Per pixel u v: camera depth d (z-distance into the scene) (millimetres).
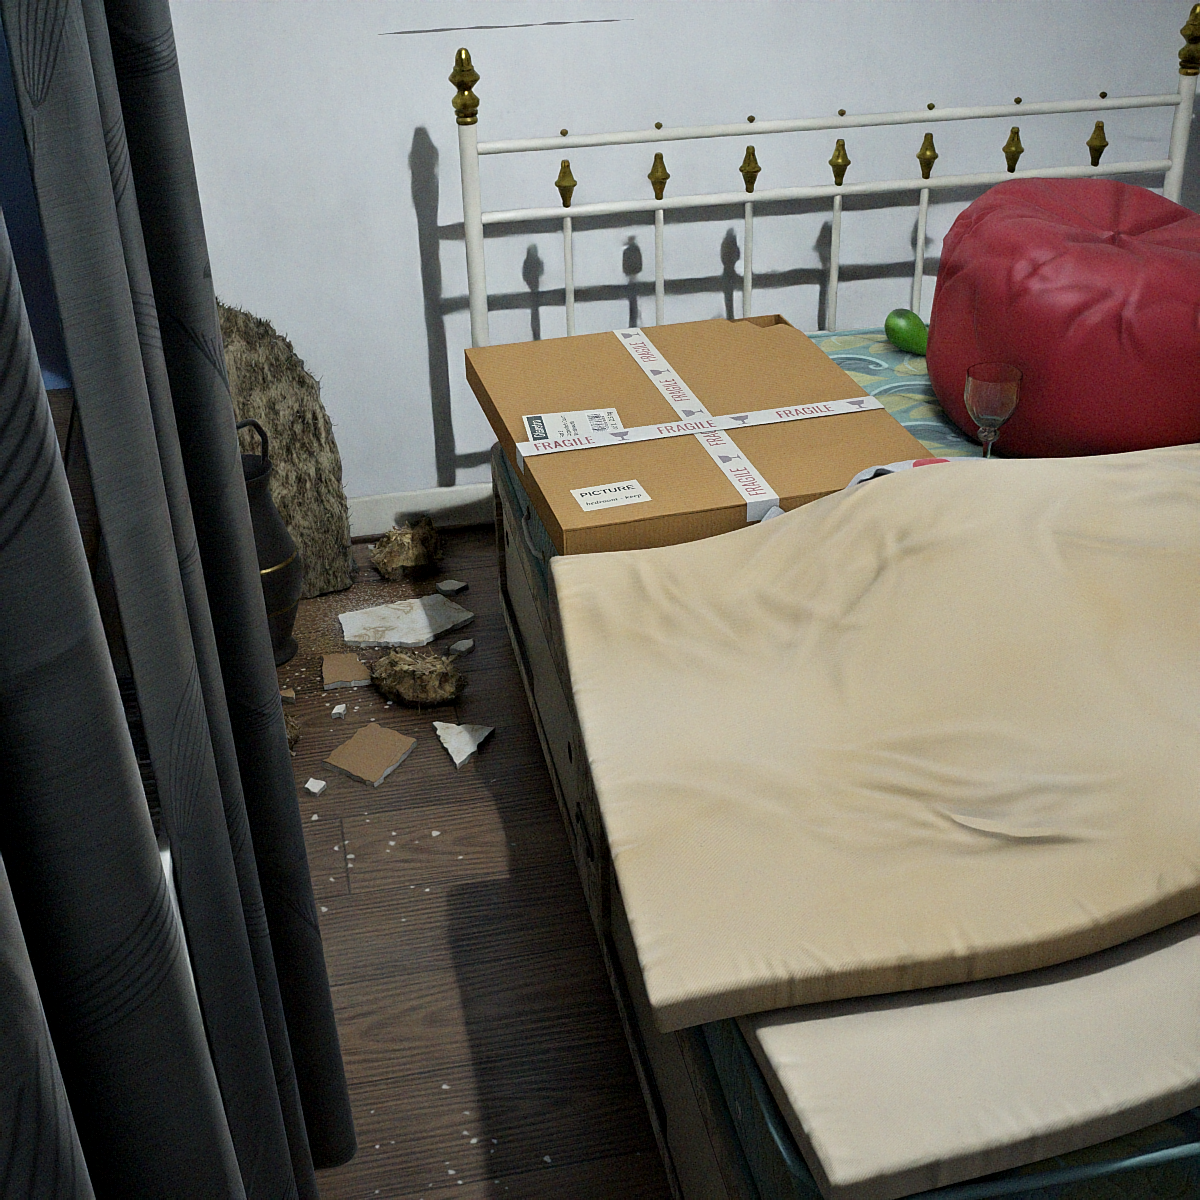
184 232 1331
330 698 2926
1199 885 1449
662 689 1819
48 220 1129
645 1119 2072
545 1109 2090
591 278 3272
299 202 3075
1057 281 2326
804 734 1737
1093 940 1463
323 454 3197
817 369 2694
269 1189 1645
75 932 575
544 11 2993
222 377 1407
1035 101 3277
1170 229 2484
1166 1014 1413
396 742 2782
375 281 3182
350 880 2491
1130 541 1941
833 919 1483
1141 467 2051
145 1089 623
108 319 1188
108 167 1160
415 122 3046
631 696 1811
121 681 1608
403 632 3093
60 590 516
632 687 1825
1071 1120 1335
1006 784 1623
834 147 3239
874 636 1858
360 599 3229
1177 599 1841
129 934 588
